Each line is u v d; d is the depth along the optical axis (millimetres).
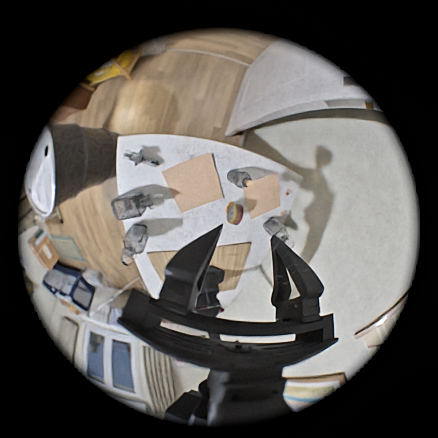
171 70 297
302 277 64
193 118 656
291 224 418
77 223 773
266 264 548
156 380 481
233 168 278
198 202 309
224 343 60
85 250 998
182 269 60
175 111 583
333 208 243
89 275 1076
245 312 659
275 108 239
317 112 195
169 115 592
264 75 222
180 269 60
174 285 59
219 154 250
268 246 502
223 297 735
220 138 806
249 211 364
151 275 442
